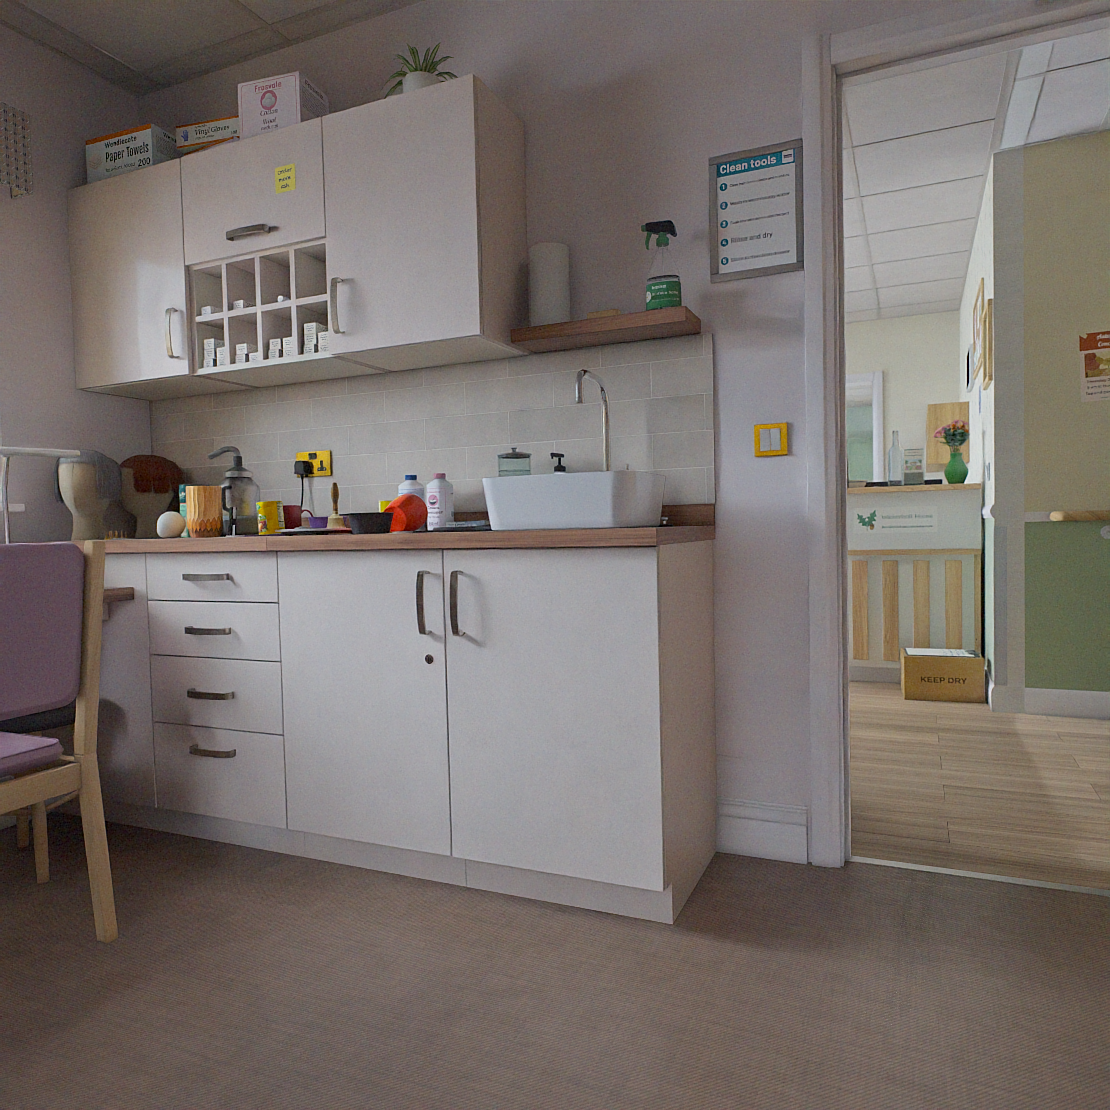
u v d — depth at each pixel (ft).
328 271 7.640
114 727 8.064
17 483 8.551
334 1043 4.704
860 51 6.560
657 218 7.342
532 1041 4.678
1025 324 11.906
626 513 6.031
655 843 5.805
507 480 6.318
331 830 7.003
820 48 6.668
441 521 7.922
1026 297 11.886
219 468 9.592
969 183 13.097
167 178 8.424
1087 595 11.741
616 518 6.021
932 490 13.947
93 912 6.423
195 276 8.436
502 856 6.323
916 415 21.578
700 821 6.780
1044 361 11.829
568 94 7.637
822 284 6.739
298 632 7.054
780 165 6.872
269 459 9.275
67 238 9.076
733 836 7.249
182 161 8.328
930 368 21.392
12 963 5.679
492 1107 4.153
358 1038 4.745
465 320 7.066
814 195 6.733
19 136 8.271
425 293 7.219
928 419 17.822
